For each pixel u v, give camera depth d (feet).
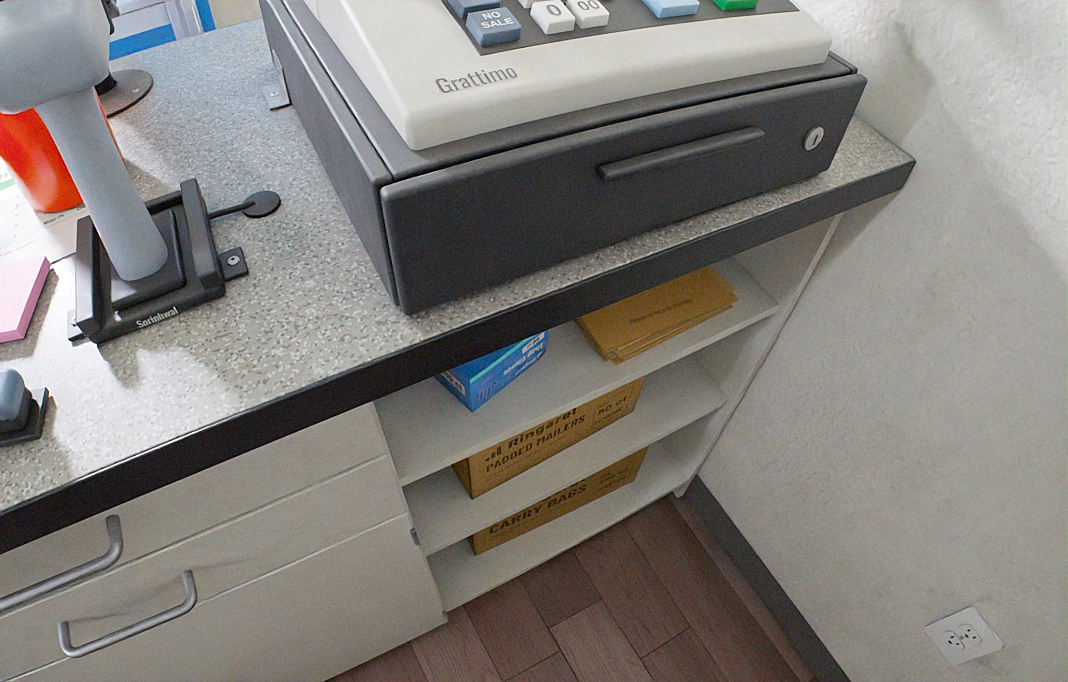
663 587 3.855
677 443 3.969
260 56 1.983
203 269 1.191
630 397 2.977
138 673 1.873
